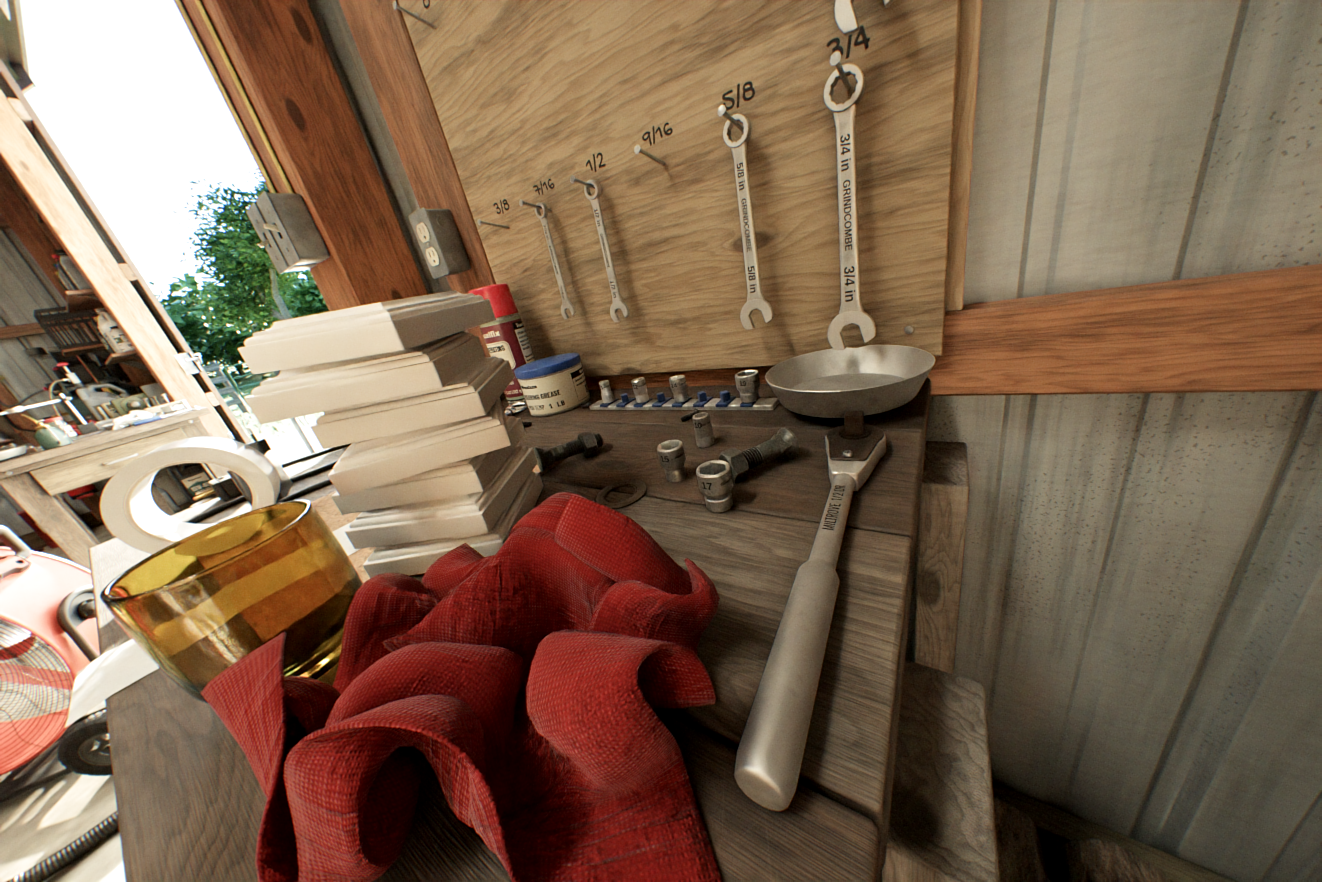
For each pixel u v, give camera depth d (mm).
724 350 533
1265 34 278
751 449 320
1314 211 296
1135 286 350
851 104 345
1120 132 326
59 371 3181
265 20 636
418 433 260
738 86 402
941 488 359
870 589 197
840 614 187
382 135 781
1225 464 374
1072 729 563
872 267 407
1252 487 371
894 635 172
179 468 2835
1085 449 423
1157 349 340
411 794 138
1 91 2069
